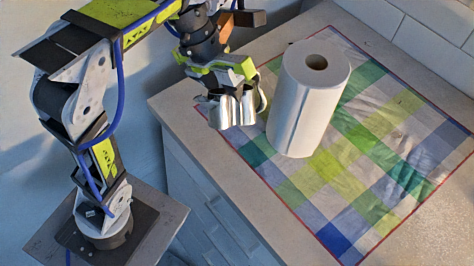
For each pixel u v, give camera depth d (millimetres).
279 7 1283
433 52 1034
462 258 777
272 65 1054
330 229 800
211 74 763
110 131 468
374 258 770
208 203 929
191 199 1153
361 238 791
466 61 976
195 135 919
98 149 562
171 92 990
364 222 810
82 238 781
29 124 931
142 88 1109
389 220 815
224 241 1089
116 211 713
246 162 882
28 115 911
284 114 803
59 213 824
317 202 833
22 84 845
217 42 690
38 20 772
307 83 719
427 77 1051
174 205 843
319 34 1130
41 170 1064
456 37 968
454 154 913
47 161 1056
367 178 869
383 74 1050
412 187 860
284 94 770
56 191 1167
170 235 806
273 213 816
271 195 839
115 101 1072
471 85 995
